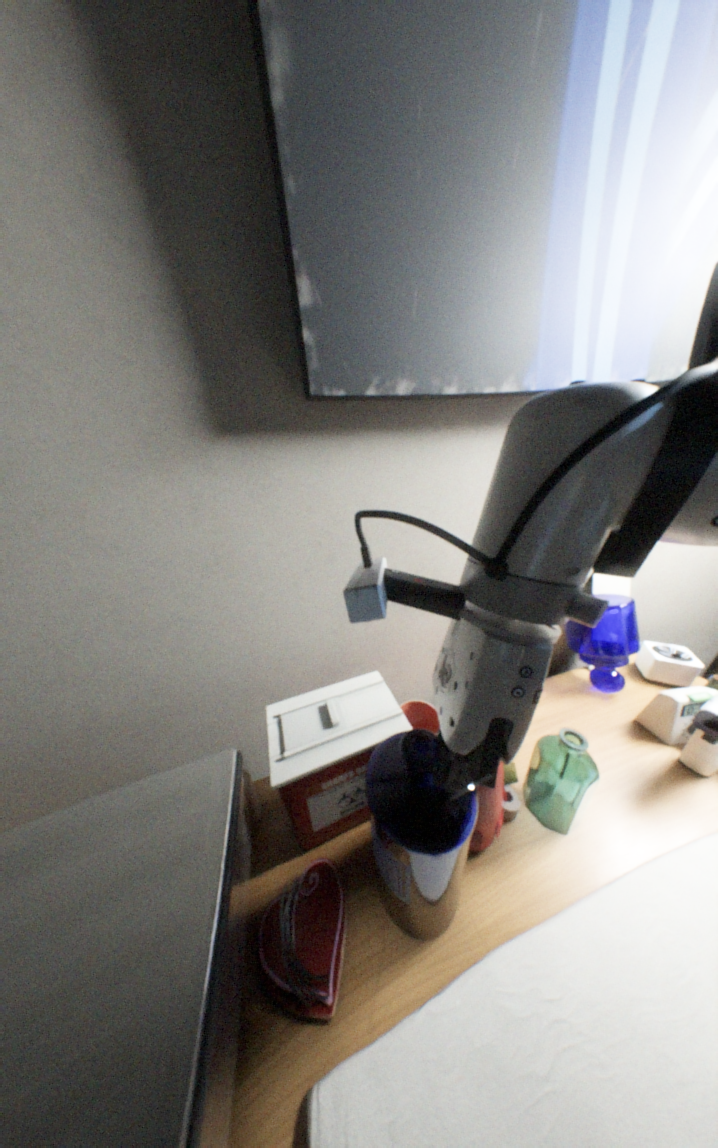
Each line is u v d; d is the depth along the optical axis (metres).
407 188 0.264
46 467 0.288
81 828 0.261
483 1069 0.278
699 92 0.313
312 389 0.295
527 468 0.165
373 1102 0.270
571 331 0.359
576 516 0.159
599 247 0.333
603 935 0.334
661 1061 0.285
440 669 0.262
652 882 0.370
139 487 0.314
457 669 0.216
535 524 0.166
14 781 0.410
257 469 0.340
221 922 0.212
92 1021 0.183
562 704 0.596
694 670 0.600
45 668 0.361
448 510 0.449
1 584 0.316
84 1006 0.187
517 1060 0.281
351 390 0.306
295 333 0.303
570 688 0.632
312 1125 0.265
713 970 0.323
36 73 0.224
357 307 0.282
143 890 0.222
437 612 0.212
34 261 0.245
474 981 0.311
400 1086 0.274
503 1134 0.261
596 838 0.408
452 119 0.260
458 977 0.315
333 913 0.350
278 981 0.316
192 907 0.212
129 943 0.203
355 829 0.421
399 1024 0.296
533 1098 0.270
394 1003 0.307
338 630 0.477
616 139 0.303
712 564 0.760
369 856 0.395
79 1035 0.181
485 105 0.264
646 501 0.154
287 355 0.307
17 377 0.263
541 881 0.373
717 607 0.867
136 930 0.207
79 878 0.233
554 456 0.156
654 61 0.293
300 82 0.230
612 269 0.347
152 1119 0.161
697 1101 0.276
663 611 0.792
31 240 0.242
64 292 0.253
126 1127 0.161
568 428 0.151
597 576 0.629
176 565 0.356
